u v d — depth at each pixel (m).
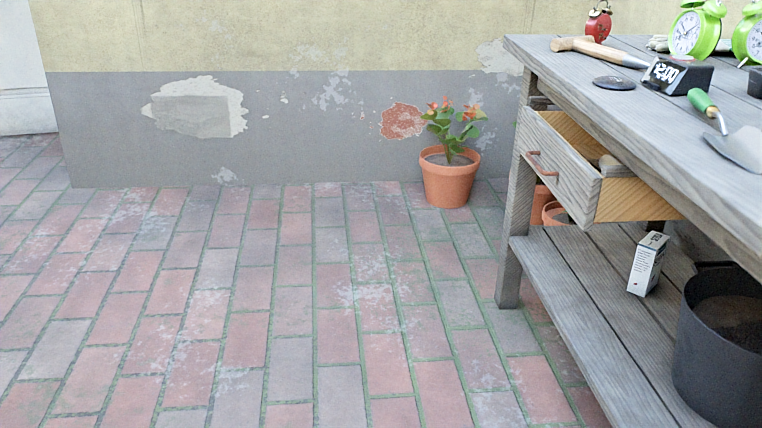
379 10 2.409
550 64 1.348
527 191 1.733
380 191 2.659
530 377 1.653
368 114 2.602
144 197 2.557
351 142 2.652
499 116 2.668
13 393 1.559
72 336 1.760
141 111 2.495
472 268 2.128
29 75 3.024
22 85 3.036
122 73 2.418
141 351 1.710
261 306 1.907
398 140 2.671
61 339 1.748
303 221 2.403
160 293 1.956
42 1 2.268
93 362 1.667
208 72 2.451
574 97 1.195
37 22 2.299
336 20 2.409
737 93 1.178
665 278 1.615
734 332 1.170
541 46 1.508
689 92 1.081
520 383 1.632
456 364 1.692
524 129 1.524
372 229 2.358
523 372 1.670
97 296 1.934
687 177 0.837
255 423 1.489
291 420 1.500
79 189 2.610
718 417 1.152
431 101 2.604
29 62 2.998
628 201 1.206
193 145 2.584
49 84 2.408
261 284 2.013
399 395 1.583
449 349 1.747
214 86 2.478
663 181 1.018
